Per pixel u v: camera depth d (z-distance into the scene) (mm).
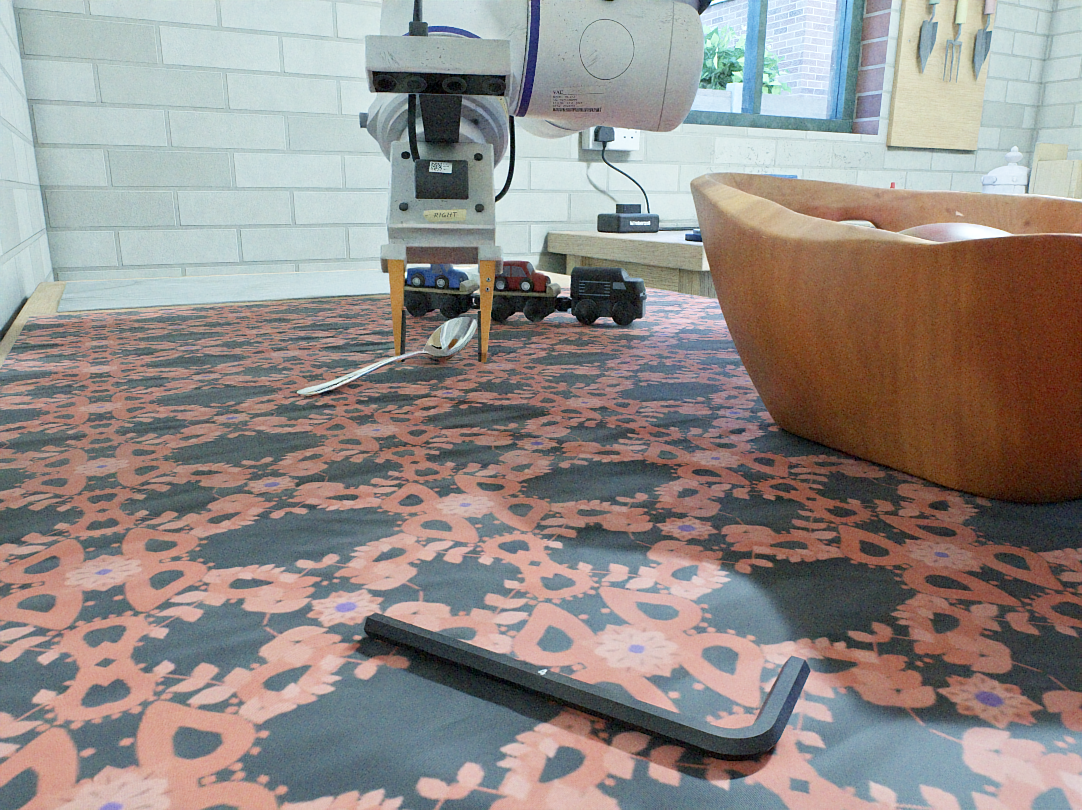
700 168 2159
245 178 1633
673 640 191
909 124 2468
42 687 171
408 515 264
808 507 273
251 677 175
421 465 314
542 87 614
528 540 246
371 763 149
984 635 193
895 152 2493
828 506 274
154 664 180
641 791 142
